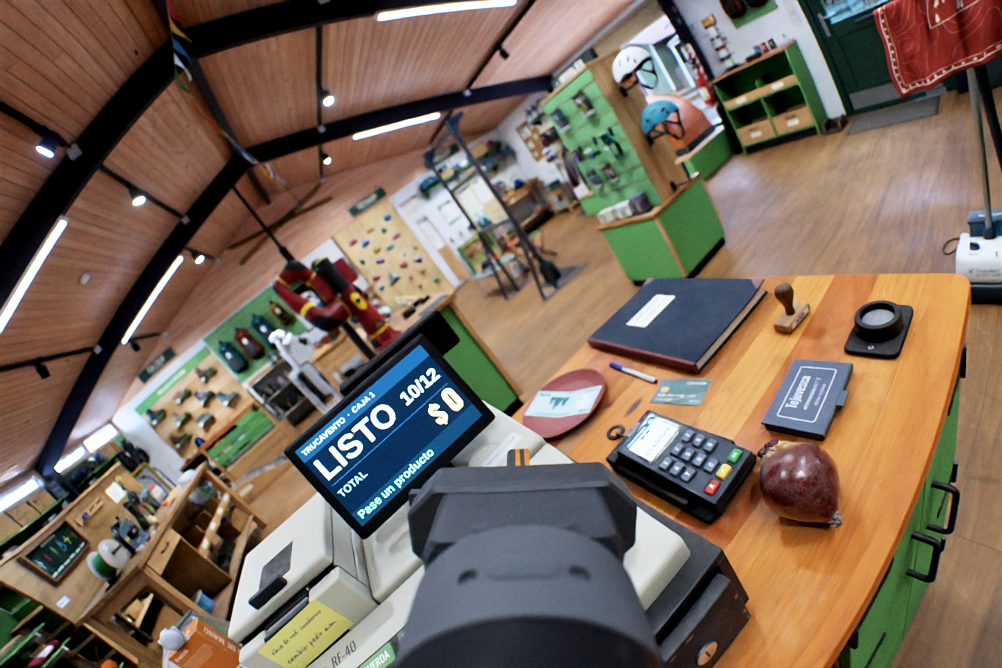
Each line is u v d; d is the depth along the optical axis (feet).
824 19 8.942
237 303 20.379
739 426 1.514
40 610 7.376
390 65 12.503
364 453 1.288
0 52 3.683
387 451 1.307
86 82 5.122
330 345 15.996
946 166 5.565
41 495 9.683
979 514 2.195
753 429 1.458
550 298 13.468
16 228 5.428
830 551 0.928
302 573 1.098
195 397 19.622
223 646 1.709
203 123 10.181
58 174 5.727
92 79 5.209
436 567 0.418
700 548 0.896
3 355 6.815
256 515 11.667
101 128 6.046
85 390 11.797
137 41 5.600
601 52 16.081
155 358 18.601
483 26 12.118
